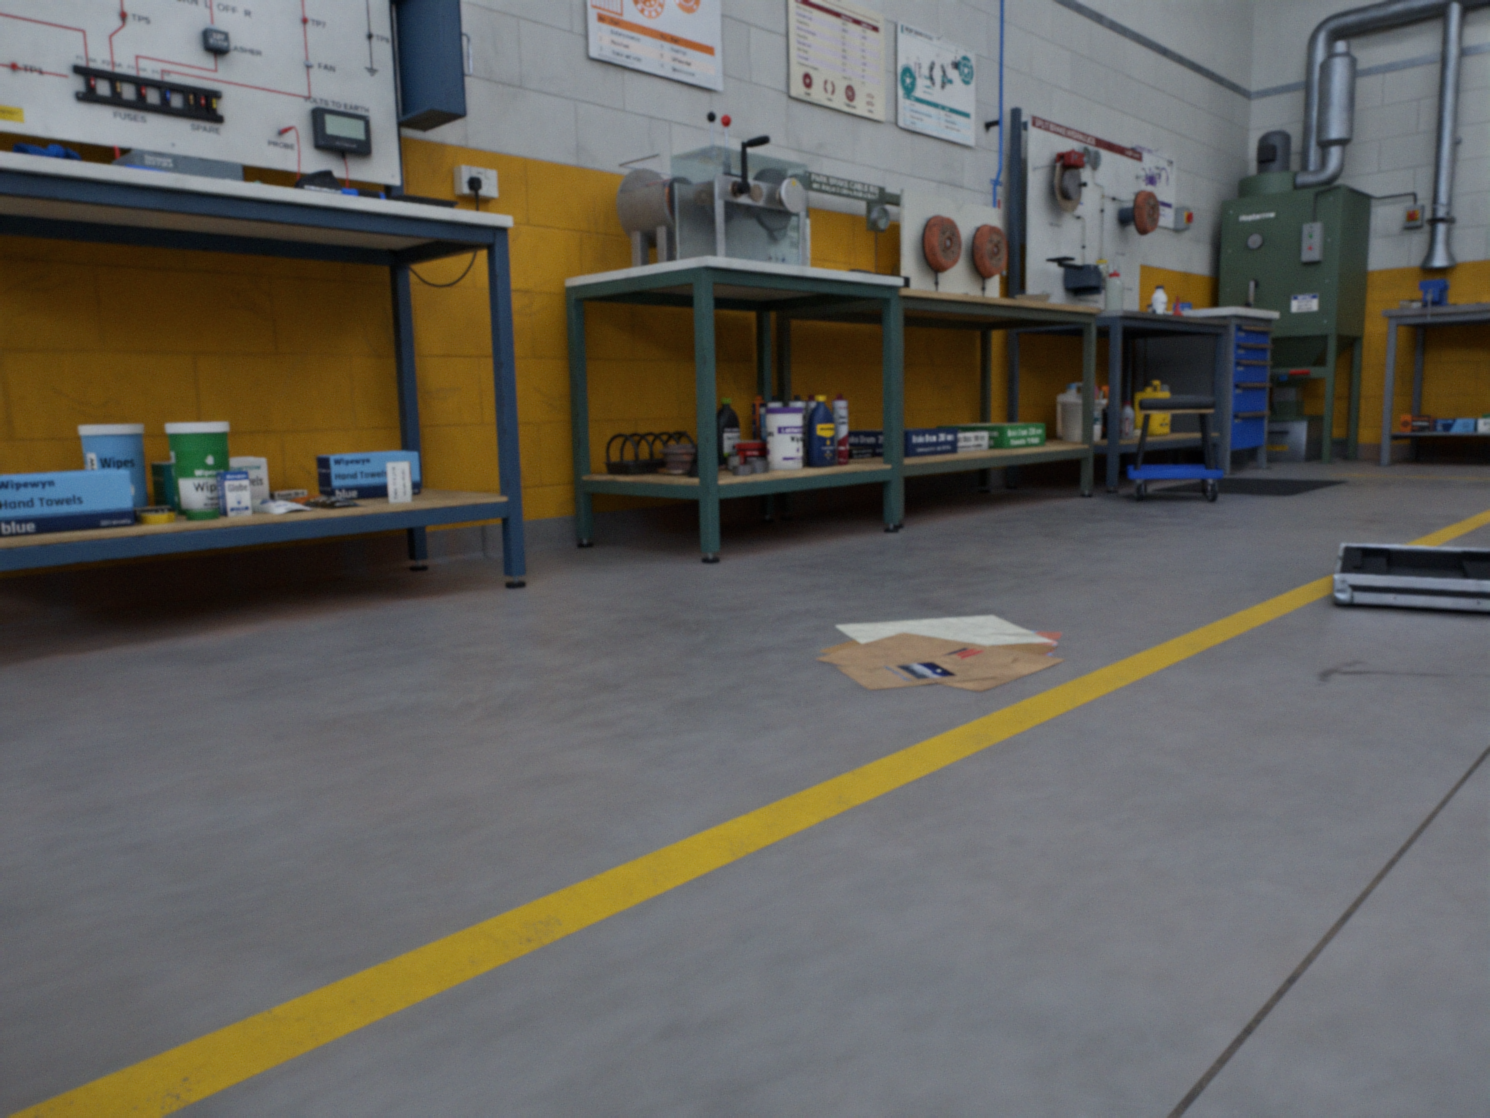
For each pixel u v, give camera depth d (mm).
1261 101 7260
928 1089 705
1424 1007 786
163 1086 727
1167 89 6391
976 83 4972
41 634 2275
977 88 4981
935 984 832
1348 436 7127
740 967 864
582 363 3402
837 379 4427
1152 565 2851
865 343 4540
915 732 1464
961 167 4940
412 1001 824
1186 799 1200
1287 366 6876
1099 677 1727
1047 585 2585
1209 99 6829
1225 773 1279
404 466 2563
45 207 2232
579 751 1417
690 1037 770
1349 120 6467
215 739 1506
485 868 1062
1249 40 7213
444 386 3152
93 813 1234
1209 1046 745
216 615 2446
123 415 2556
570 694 1700
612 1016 798
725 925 934
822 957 876
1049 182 5255
